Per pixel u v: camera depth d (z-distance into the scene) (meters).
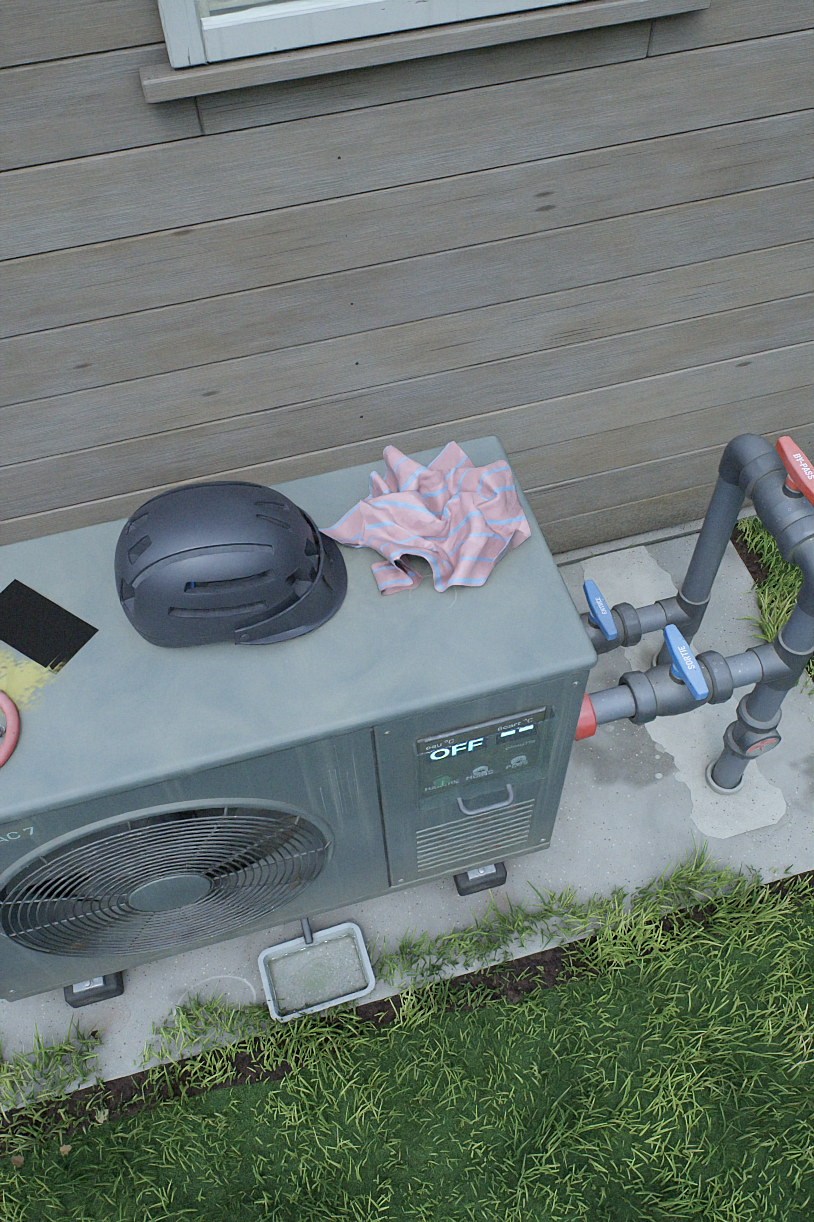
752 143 1.550
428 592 1.373
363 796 1.457
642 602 2.221
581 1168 1.639
